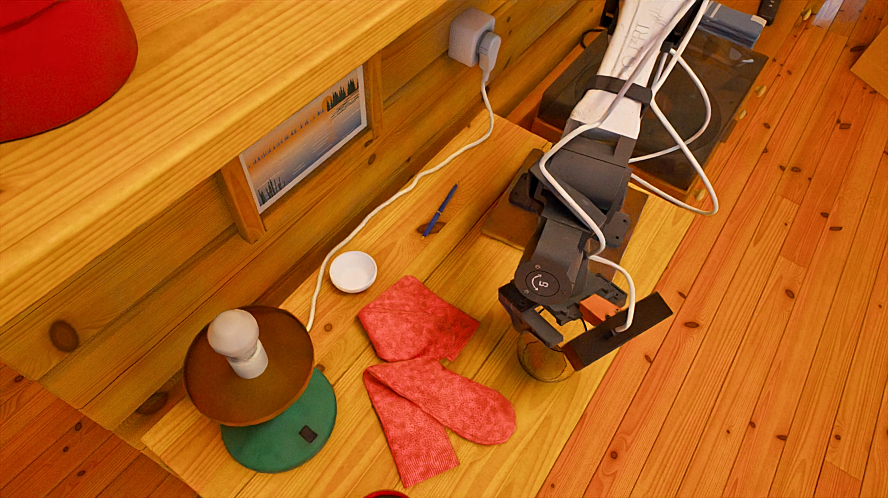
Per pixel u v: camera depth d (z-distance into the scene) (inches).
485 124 41.28
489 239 35.09
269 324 23.50
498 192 37.44
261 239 28.18
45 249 8.11
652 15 20.62
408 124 35.06
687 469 55.64
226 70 10.58
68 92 9.18
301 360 22.64
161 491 51.87
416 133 36.68
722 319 65.94
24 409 55.57
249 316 20.12
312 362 22.28
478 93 42.70
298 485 26.10
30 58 8.47
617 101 18.62
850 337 65.50
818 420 59.39
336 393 28.75
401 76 31.35
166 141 9.42
